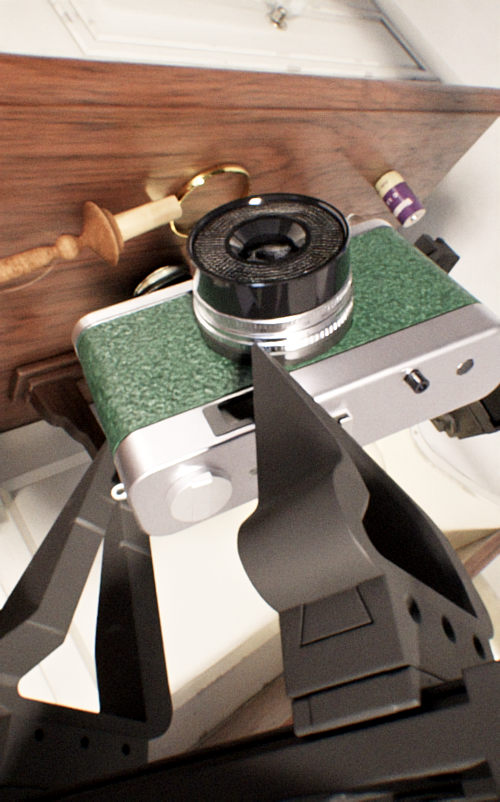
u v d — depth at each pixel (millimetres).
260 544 94
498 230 856
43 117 306
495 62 798
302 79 409
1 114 292
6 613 147
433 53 610
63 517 162
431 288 181
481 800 91
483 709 72
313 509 91
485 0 787
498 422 444
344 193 565
